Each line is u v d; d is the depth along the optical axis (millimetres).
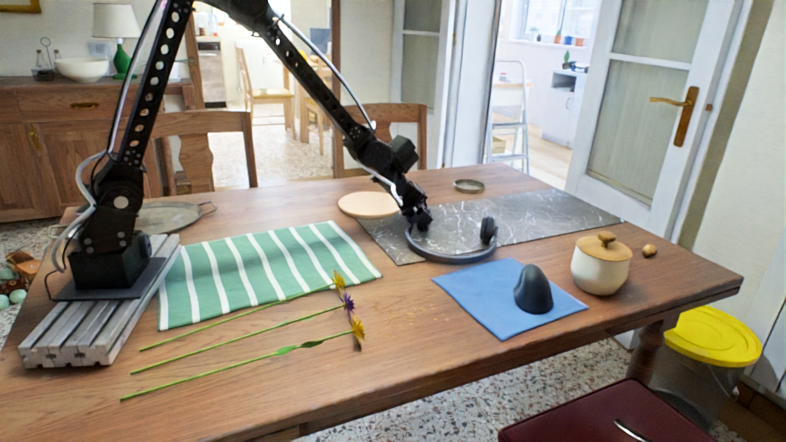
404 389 694
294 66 859
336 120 949
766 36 1464
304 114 4647
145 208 1213
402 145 1061
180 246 1007
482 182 1474
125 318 735
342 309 845
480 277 964
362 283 929
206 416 612
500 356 759
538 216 1273
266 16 799
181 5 721
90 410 612
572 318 848
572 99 4844
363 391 665
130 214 763
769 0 1442
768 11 1449
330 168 4025
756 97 1515
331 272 958
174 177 3084
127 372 678
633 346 1938
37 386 645
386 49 3518
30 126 2422
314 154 4393
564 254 1079
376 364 717
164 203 1234
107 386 652
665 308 922
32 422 589
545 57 5679
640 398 1080
